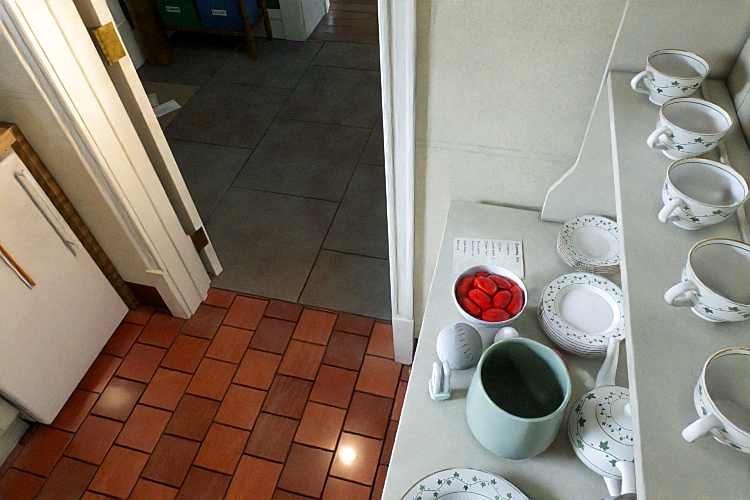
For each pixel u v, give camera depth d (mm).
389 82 1057
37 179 1607
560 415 709
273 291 2165
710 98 802
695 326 533
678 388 489
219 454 1718
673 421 468
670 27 798
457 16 932
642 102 803
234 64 3466
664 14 787
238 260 2290
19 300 1568
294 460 1694
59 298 1718
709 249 540
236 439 1749
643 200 659
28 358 1634
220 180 2665
